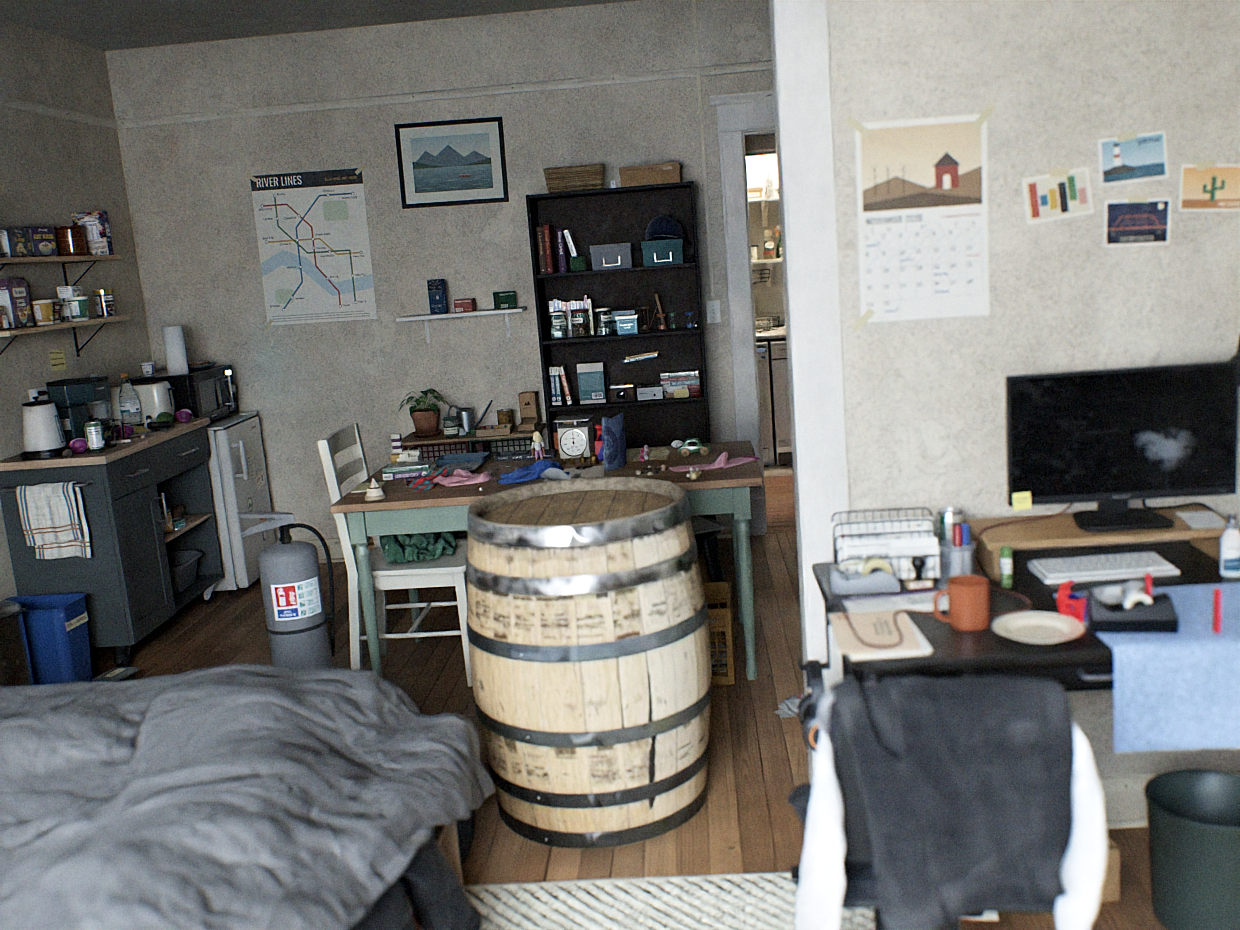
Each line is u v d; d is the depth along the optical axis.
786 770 3.404
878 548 2.686
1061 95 2.654
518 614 2.943
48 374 5.130
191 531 5.614
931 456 2.827
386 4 5.295
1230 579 2.496
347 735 2.551
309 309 6.023
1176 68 2.629
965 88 2.663
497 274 5.937
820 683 2.517
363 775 2.411
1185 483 2.629
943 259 2.734
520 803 3.096
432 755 2.616
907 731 1.805
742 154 5.739
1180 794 2.625
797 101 2.678
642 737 2.976
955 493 2.841
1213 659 2.140
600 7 5.665
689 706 3.060
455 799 2.510
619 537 2.904
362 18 5.553
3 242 4.704
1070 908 1.865
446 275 5.953
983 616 2.298
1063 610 2.324
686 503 3.114
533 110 5.774
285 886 1.908
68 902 1.671
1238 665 2.138
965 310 2.752
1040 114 2.664
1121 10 2.613
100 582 4.663
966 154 2.688
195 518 5.495
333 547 6.240
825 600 2.596
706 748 3.201
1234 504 2.807
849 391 2.809
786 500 6.832
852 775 1.889
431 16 5.634
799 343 2.782
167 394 5.410
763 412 7.751
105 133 5.786
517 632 2.949
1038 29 2.630
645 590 2.941
